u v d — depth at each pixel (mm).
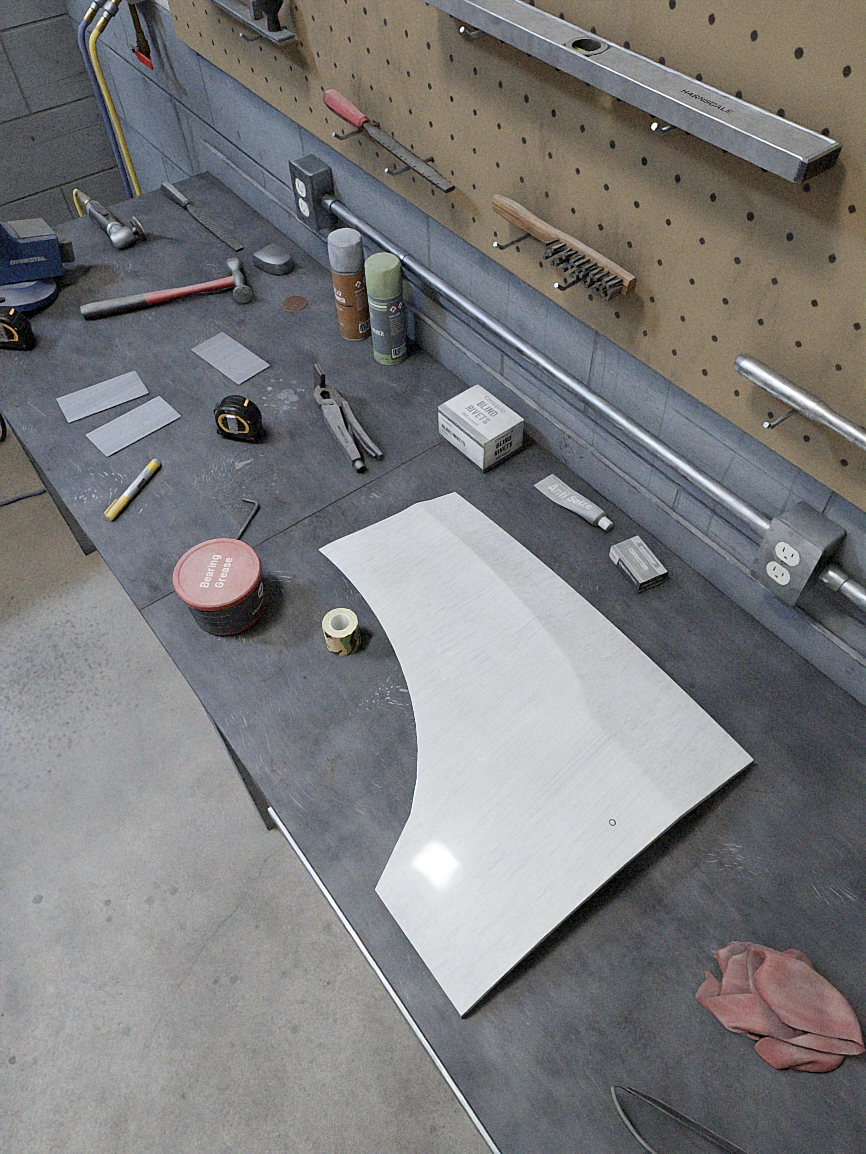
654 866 1028
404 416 1526
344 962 1814
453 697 1091
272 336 1676
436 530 1309
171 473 1453
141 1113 1664
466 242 1370
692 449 1183
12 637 2344
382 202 1517
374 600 1195
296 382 1590
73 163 2592
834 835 1047
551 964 965
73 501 1419
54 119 2489
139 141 2401
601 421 1319
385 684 1190
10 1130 1656
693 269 989
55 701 2218
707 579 1283
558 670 1124
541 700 1095
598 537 1343
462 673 1115
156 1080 1695
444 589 1217
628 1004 939
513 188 1172
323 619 1200
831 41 746
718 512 1207
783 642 1216
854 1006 934
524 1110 883
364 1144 1622
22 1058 1727
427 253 1481
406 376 1593
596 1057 909
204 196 2000
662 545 1329
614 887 1014
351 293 1575
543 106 1052
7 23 2286
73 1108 1673
